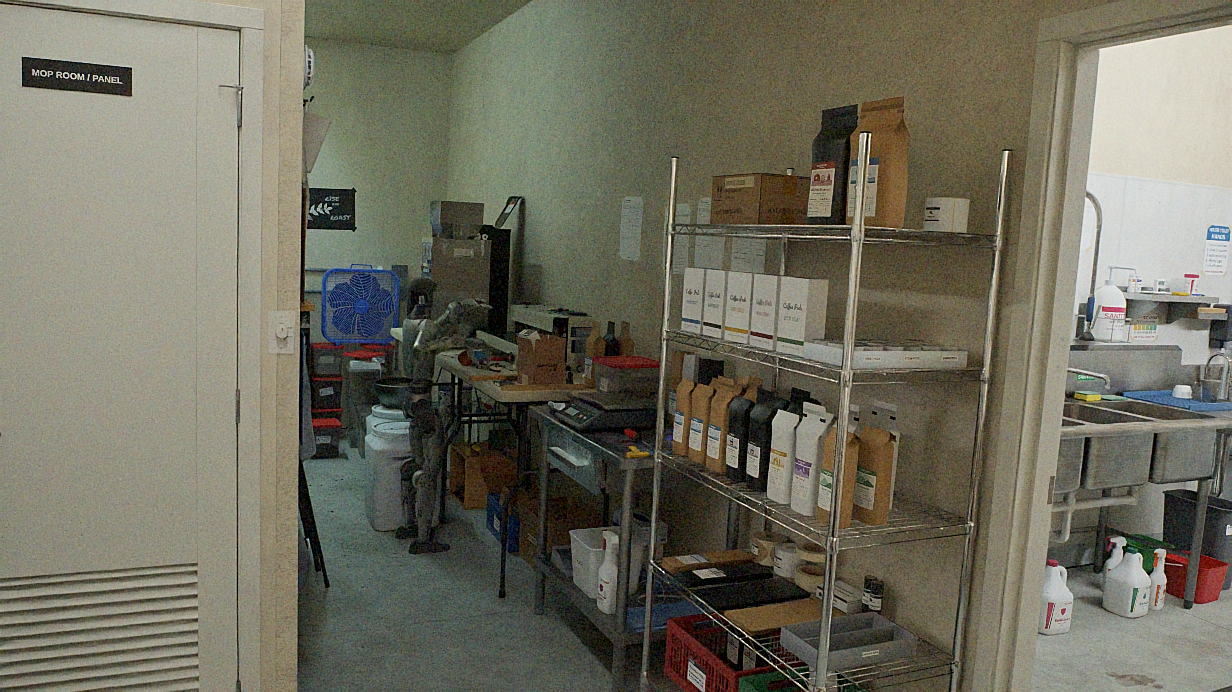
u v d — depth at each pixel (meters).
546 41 5.051
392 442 4.672
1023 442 2.119
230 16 2.306
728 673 2.590
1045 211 2.055
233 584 2.501
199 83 2.312
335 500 5.178
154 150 2.290
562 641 3.511
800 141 2.906
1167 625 3.935
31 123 2.175
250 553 2.493
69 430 2.291
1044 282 2.081
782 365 2.999
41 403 2.258
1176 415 4.217
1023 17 2.107
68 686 2.374
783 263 2.949
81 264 2.256
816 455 2.200
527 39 5.346
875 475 2.151
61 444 2.288
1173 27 1.819
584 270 4.550
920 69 2.416
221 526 2.469
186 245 2.348
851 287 1.990
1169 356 4.688
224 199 2.370
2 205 2.172
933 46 2.372
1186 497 4.660
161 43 2.266
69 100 2.201
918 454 2.427
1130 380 4.586
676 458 2.961
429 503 4.374
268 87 2.377
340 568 4.144
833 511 2.047
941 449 2.351
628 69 4.078
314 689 3.040
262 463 2.490
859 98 2.643
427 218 7.070
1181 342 4.761
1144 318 4.613
